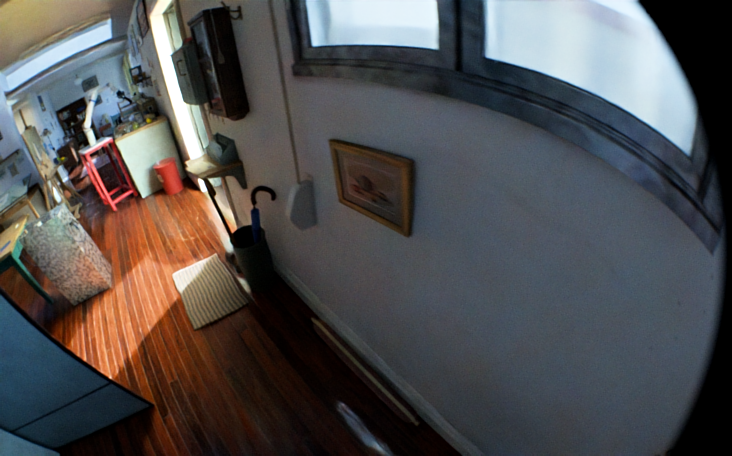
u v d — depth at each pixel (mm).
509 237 437
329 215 1001
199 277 2016
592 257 283
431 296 731
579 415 343
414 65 411
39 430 826
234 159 1492
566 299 356
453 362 763
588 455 291
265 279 1773
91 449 1030
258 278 1742
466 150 434
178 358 1524
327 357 1448
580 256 306
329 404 1245
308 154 905
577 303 333
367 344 1293
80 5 1221
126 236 2608
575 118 215
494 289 521
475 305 593
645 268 182
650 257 169
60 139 5473
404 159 556
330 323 1532
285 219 1379
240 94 1018
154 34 1735
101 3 1447
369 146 652
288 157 1030
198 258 2188
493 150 384
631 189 179
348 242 984
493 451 714
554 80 212
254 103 1019
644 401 158
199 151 2749
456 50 320
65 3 1000
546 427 453
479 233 500
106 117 6696
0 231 2740
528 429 523
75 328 1746
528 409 513
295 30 582
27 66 2311
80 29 1746
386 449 1023
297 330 1602
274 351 1514
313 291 1570
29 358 678
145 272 2144
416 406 1097
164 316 1778
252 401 1298
